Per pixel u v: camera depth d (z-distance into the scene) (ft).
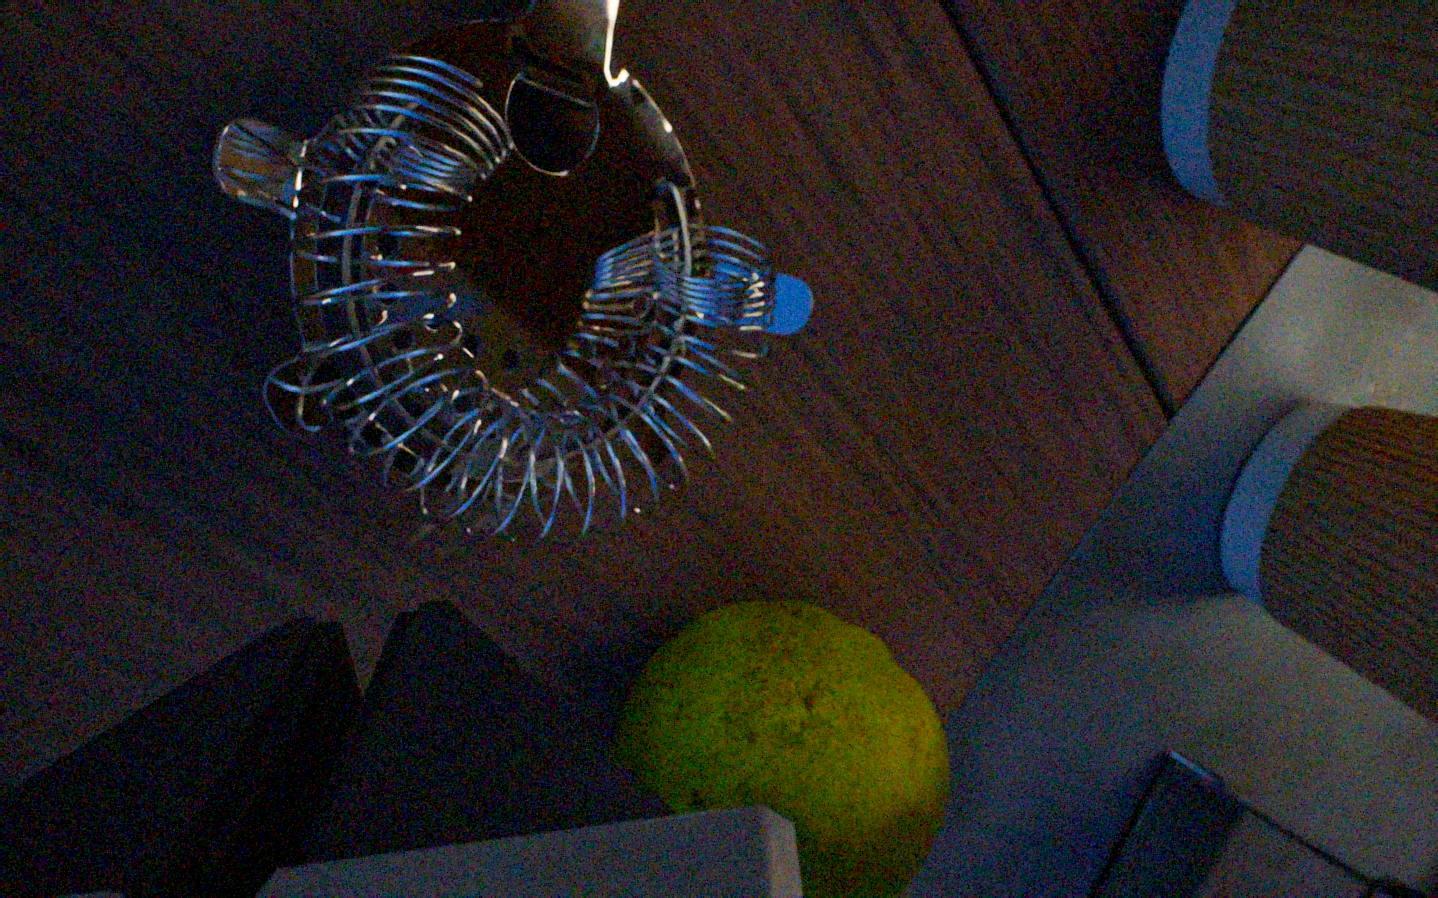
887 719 0.800
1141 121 1.065
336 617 0.765
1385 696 1.790
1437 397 1.569
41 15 0.577
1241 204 1.063
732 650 0.806
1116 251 1.104
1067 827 1.379
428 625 0.320
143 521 0.678
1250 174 1.018
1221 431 1.298
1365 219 0.946
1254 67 0.981
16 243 0.600
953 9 0.907
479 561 0.812
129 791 0.267
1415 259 0.936
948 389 1.032
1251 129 0.993
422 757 0.265
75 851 0.250
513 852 0.217
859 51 0.860
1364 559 1.213
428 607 0.329
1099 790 1.395
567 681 0.891
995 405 1.075
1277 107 0.970
